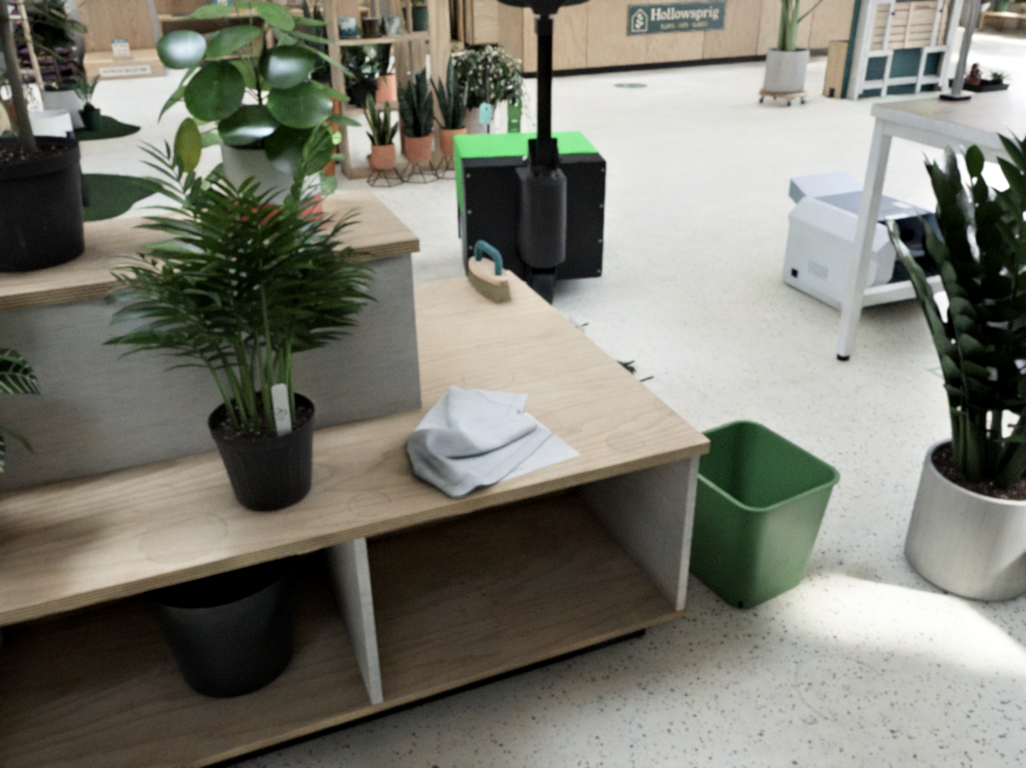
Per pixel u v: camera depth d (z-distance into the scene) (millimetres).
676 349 2890
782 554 1758
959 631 1740
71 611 1671
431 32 4652
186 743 1414
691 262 3616
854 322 2739
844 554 1954
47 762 1385
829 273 3144
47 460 1389
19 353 1306
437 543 1861
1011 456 1780
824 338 2953
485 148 3286
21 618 1160
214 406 1456
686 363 2798
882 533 2019
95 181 4840
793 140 5561
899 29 6660
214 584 1616
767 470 1918
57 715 1467
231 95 1301
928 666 1660
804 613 1790
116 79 8002
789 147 5394
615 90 7244
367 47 6277
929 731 1528
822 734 1525
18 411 1340
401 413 1593
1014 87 7167
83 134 5916
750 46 8433
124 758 1390
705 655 1691
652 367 2776
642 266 3581
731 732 1531
